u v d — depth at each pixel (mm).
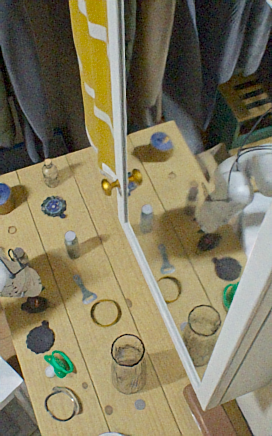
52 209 1573
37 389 1347
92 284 1471
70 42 1821
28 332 1412
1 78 1440
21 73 1450
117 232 1542
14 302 1450
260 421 1204
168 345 1395
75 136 2420
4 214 1565
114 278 1479
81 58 1173
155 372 1373
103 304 1445
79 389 1347
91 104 1293
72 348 1393
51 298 1454
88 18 1005
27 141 1724
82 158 1656
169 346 1394
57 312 1436
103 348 1392
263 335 734
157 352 1387
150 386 1349
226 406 1326
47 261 1503
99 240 1531
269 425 1153
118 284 1472
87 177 1625
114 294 1458
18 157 2460
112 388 1347
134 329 1414
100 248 1519
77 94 2022
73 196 1596
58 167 1642
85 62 1168
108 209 1576
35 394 1342
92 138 1432
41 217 1565
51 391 1345
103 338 1404
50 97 2377
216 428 1254
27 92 1514
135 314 1433
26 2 1959
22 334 1410
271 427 1144
